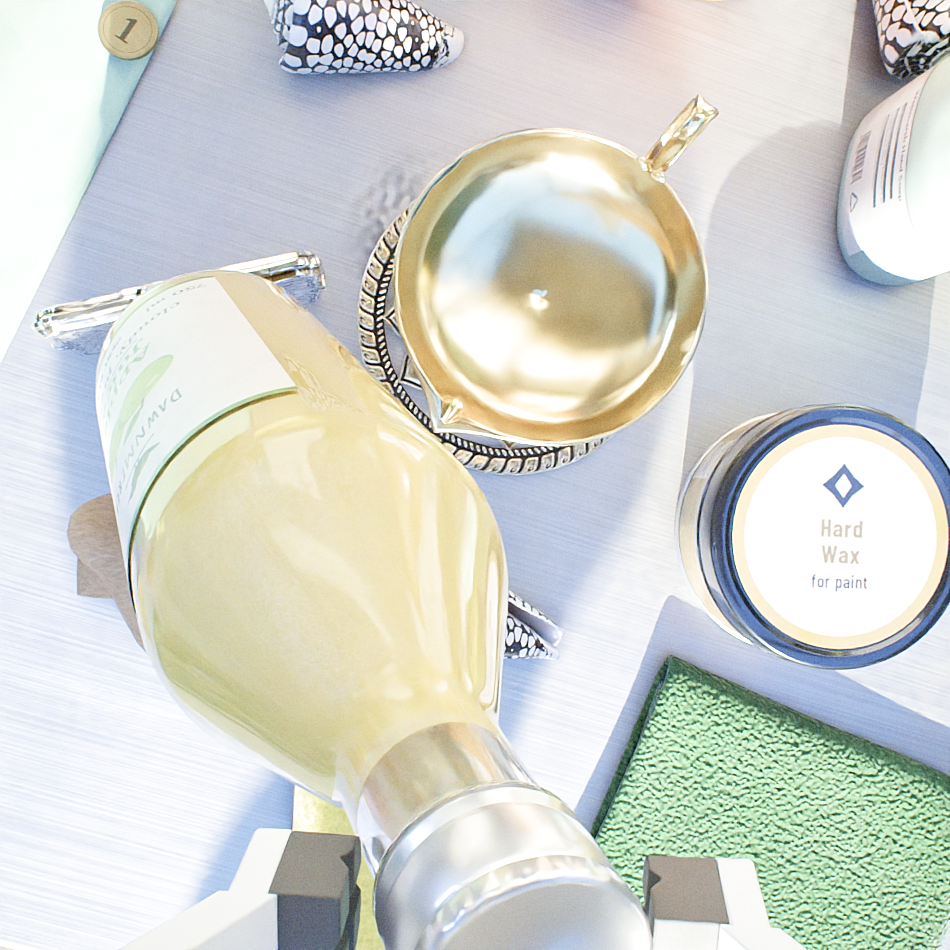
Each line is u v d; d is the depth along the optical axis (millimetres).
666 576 513
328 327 497
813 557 465
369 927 471
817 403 520
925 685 526
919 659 526
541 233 429
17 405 483
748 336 517
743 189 517
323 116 497
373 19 471
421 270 416
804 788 507
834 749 508
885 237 475
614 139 510
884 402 524
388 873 157
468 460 501
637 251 429
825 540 466
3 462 482
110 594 458
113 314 418
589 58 509
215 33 492
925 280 526
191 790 490
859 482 467
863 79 523
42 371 484
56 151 483
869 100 523
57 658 484
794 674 519
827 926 509
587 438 410
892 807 511
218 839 492
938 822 513
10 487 482
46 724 484
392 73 500
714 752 502
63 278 485
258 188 494
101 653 486
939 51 495
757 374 517
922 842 512
